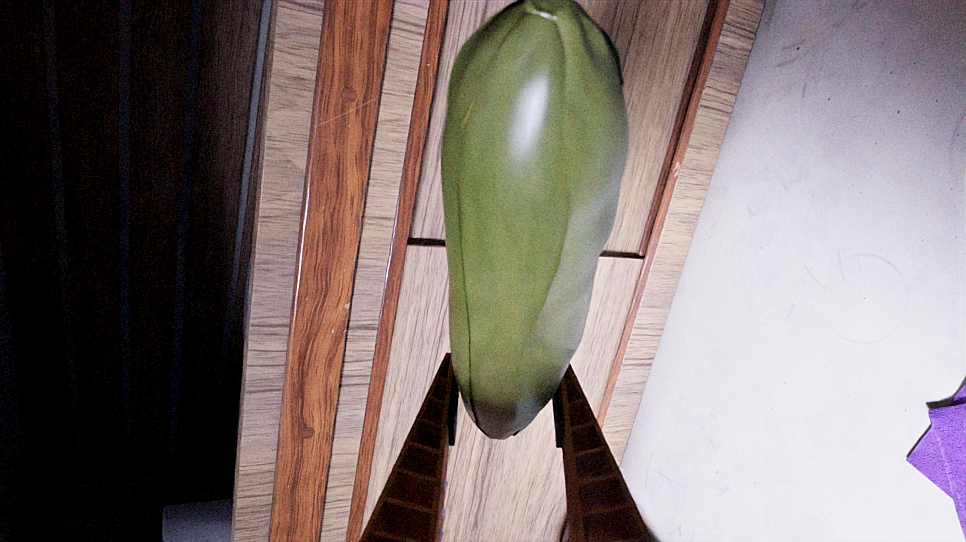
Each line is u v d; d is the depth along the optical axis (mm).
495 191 97
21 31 518
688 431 551
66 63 545
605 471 172
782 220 472
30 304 673
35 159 585
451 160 103
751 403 493
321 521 489
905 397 390
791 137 467
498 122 90
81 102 570
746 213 502
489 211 101
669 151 516
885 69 405
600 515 154
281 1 340
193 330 775
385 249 424
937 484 369
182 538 524
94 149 600
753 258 495
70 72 551
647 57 477
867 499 409
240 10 572
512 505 589
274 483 450
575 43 85
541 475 591
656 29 470
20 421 732
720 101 505
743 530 496
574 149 91
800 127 460
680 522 556
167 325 756
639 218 535
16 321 679
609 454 169
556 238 105
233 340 808
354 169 386
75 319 705
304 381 426
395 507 157
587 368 563
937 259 375
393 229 423
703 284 540
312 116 365
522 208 98
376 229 416
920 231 384
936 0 377
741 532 498
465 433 528
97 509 774
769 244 482
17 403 714
